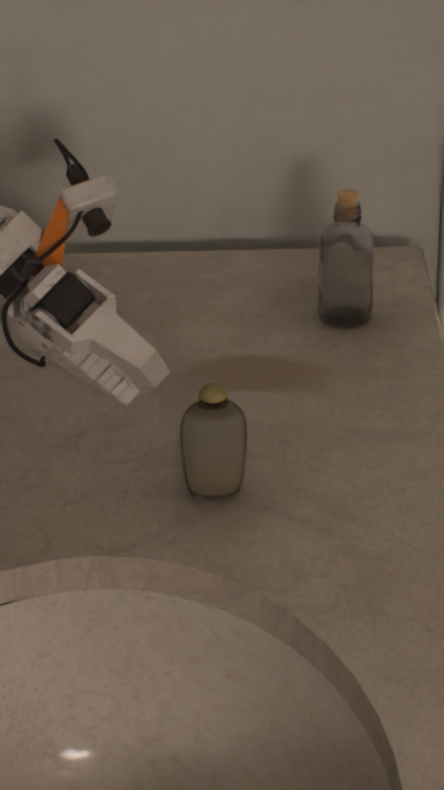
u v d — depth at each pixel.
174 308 1.440
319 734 1.137
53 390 1.345
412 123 1.518
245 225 1.562
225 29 1.474
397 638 1.111
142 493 1.237
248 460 1.268
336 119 1.515
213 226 1.562
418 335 1.402
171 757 1.220
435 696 1.068
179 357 1.380
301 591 1.149
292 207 1.555
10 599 1.183
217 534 1.199
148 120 1.512
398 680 1.080
